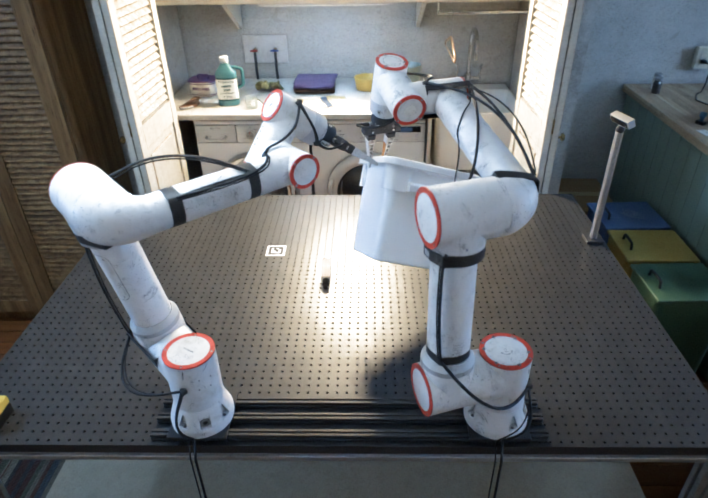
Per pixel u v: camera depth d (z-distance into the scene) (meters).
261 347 1.589
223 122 2.904
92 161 2.460
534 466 1.824
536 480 1.780
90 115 2.443
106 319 1.704
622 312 1.699
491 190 0.987
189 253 2.014
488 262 1.939
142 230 1.011
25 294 2.731
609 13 2.963
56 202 1.074
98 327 1.673
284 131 1.263
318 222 2.193
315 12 3.174
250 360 1.545
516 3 3.130
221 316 1.709
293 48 3.283
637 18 2.974
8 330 2.786
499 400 1.234
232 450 1.316
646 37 3.025
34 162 2.355
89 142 2.434
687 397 1.411
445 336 1.109
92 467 1.842
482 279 1.854
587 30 2.441
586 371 1.493
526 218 1.013
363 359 1.542
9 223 2.507
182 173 2.840
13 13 2.026
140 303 1.226
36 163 2.355
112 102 2.653
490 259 1.955
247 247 2.044
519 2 3.127
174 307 1.320
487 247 2.021
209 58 3.323
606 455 1.333
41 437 1.332
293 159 1.184
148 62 2.411
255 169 1.135
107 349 1.590
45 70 2.134
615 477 1.785
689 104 2.837
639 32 3.012
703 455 1.316
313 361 1.538
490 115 2.919
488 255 1.977
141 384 1.474
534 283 1.831
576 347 1.572
